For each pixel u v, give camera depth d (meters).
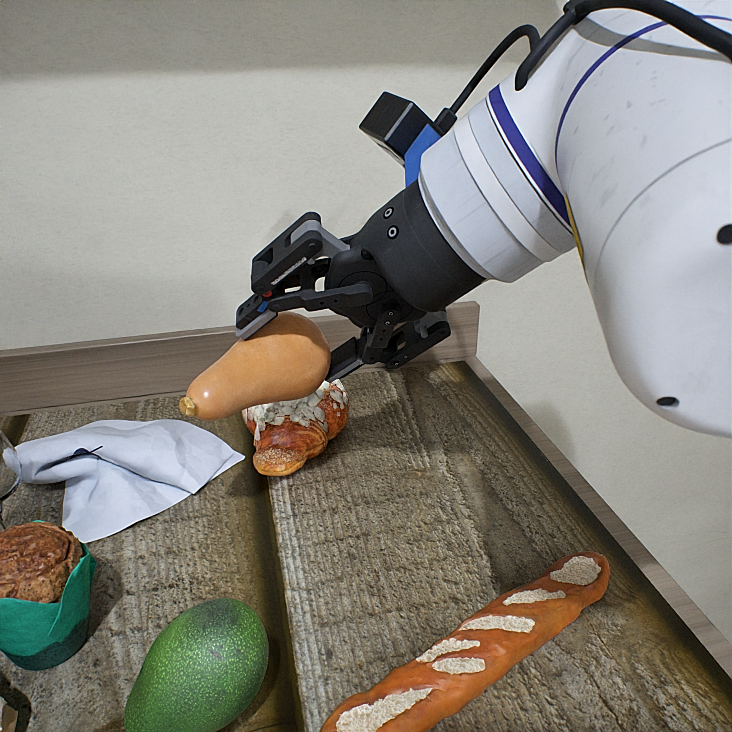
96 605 0.440
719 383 0.177
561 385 0.878
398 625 0.424
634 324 0.170
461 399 0.695
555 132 0.279
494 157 0.309
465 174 0.320
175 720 0.318
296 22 0.597
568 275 0.799
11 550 0.365
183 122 0.613
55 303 0.662
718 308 0.161
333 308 0.410
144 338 0.689
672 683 0.379
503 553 0.483
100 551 0.489
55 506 0.538
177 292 0.689
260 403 0.429
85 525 0.512
